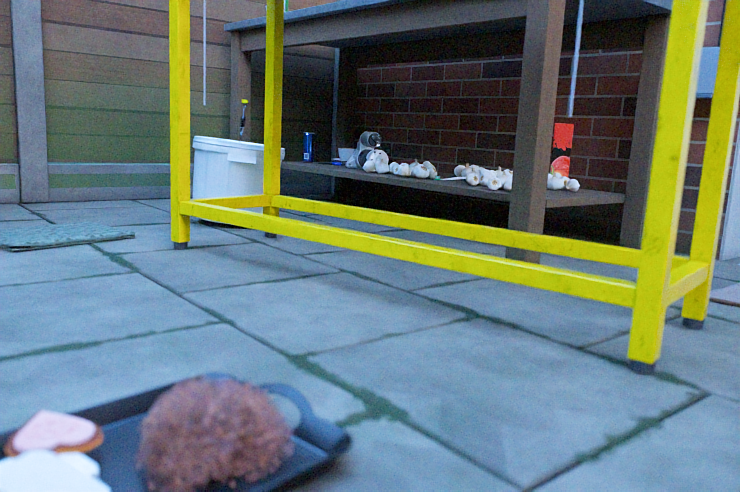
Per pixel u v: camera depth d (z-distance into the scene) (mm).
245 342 1063
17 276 1412
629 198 2133
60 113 2575
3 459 656
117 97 2706
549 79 1658
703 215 1235
